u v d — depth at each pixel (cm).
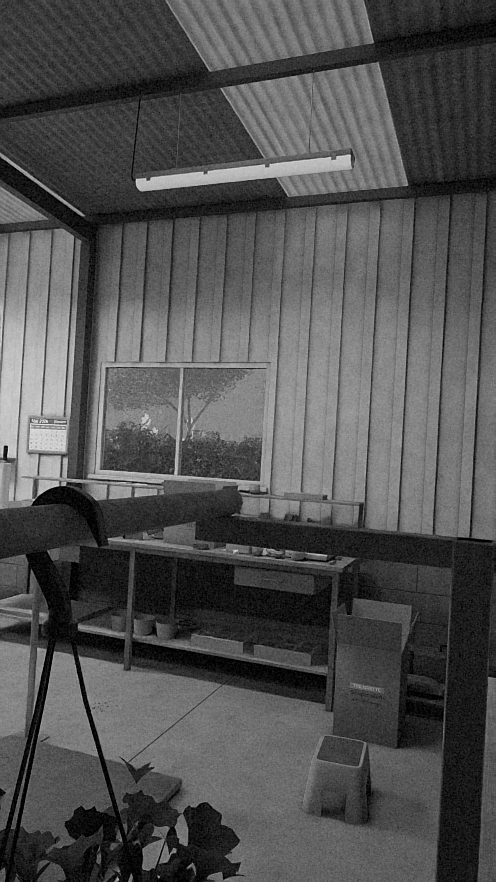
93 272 562.0
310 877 237.5
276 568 407.9
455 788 63.2
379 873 242.0
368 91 363.2
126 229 556.8
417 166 435.8
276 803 286.4
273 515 500.8
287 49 332.6
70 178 497.5
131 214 543.2
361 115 386.2
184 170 354.6
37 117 400.4
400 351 467.8
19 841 59.0
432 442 457.8
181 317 535.0
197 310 529.9
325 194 483.1
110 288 560.7
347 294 485.4
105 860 68.4
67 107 387.2
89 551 469.5
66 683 414.5
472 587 63.2
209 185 489.7
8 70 370.3
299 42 326.8
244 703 398.1
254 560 409.6
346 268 486.3
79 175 488.5
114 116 407.6
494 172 438.4
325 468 485.0
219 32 324.4
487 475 446.1
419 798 297.5
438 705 387.8
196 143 432.1
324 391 489.4
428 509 457.3
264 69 342.2
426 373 462.9
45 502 47.2
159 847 250.3
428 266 464.8
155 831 260.5
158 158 454.5
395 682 348.8
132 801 61.3
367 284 478.0
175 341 536.3
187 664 464.1
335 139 413.8
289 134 410.3
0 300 600.9
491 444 445.8
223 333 520.9
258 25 319.0
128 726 356.3
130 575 444.9
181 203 524.2
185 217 529.7
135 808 61.6
